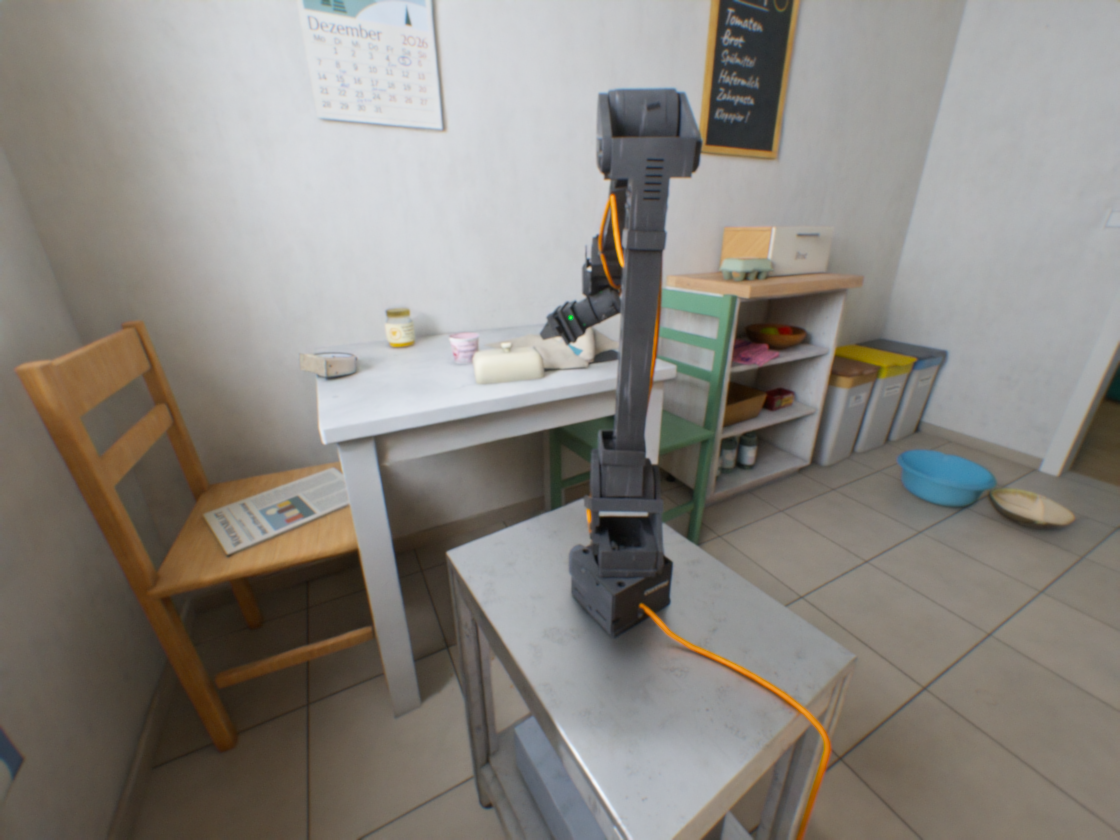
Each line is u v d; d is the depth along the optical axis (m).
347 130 1.134
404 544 1.571
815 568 1.492
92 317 1.026
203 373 1.157
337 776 0.932
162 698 1.044
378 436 0.831
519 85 1.284
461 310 1.414
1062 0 1.787
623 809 0.378
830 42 1.747
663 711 0.455
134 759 0.911
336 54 1.065
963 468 1.907
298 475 1.176
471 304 1.423
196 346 1.132
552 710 0.456
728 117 1.632
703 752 0.419
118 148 0.961
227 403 1.202
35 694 0.702
